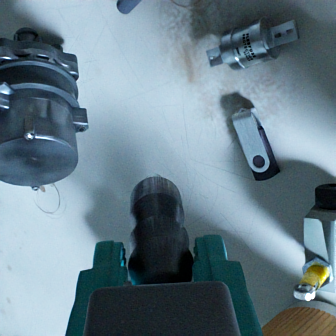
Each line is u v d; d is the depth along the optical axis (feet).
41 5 1.574
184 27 1.355
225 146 1.393
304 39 1.210
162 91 1.444
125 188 1.610
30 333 2.070
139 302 0.386
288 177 1.327
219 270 0.616
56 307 1.943
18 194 1.871
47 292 1.944
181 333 0.352
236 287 0.586
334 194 1.217
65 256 1.838
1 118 1.318
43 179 1.441
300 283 1.136
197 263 0.641
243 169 1.385
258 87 1.299
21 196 1.866
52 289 1.925
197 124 1.417
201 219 1.499
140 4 1.402
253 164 1.323
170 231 0.755
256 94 1.307
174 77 1.412
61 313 1.938
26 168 1.384
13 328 2.119
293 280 1.404
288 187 1.335
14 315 2.091
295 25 1.161
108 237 1.706
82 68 1.563
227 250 1.484
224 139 1.389
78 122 1.418
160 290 0.399
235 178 1.405
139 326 0.361
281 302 1.442
